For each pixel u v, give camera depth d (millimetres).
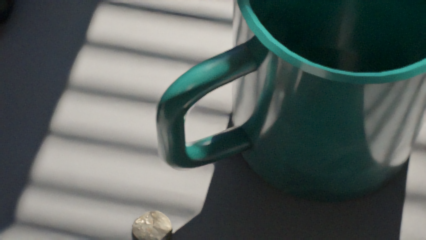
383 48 360
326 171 318
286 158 319
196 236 339
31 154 357
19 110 368
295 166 321
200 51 384
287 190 341
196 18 394
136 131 363
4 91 373
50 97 371
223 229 340
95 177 352
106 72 378
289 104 287
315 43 376
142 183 350
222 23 392
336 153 304
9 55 383
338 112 279
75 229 340
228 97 372
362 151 304
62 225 341
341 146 299
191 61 381
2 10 384
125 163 355
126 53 383
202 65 281
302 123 292
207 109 369
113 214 343
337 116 282
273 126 306
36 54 383
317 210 345
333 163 311
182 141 302
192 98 281
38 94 372
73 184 350
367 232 340
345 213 344
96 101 370
